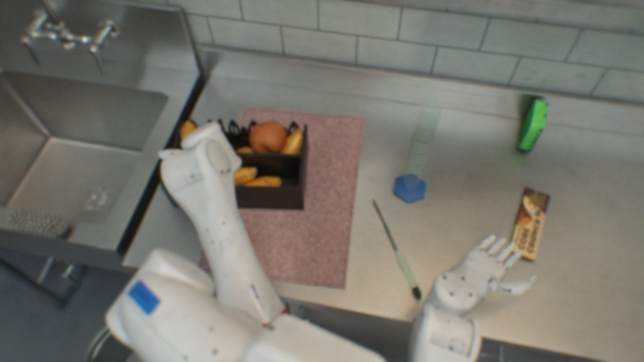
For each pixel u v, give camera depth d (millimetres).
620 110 1187
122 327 538
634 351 956
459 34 1120
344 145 1240
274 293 832
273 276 1048
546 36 1077
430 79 1233
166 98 1375
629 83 1138
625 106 1175
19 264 2051
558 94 1198
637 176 1181
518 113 1268
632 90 1153
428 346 740
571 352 957
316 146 1239
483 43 1128
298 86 1356
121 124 1542
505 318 995
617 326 983
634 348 959
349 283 1041
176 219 1133
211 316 511
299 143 1159
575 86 1179
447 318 770
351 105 1319
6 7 1329
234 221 804
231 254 788
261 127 1118
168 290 527
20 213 1089
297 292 1032
